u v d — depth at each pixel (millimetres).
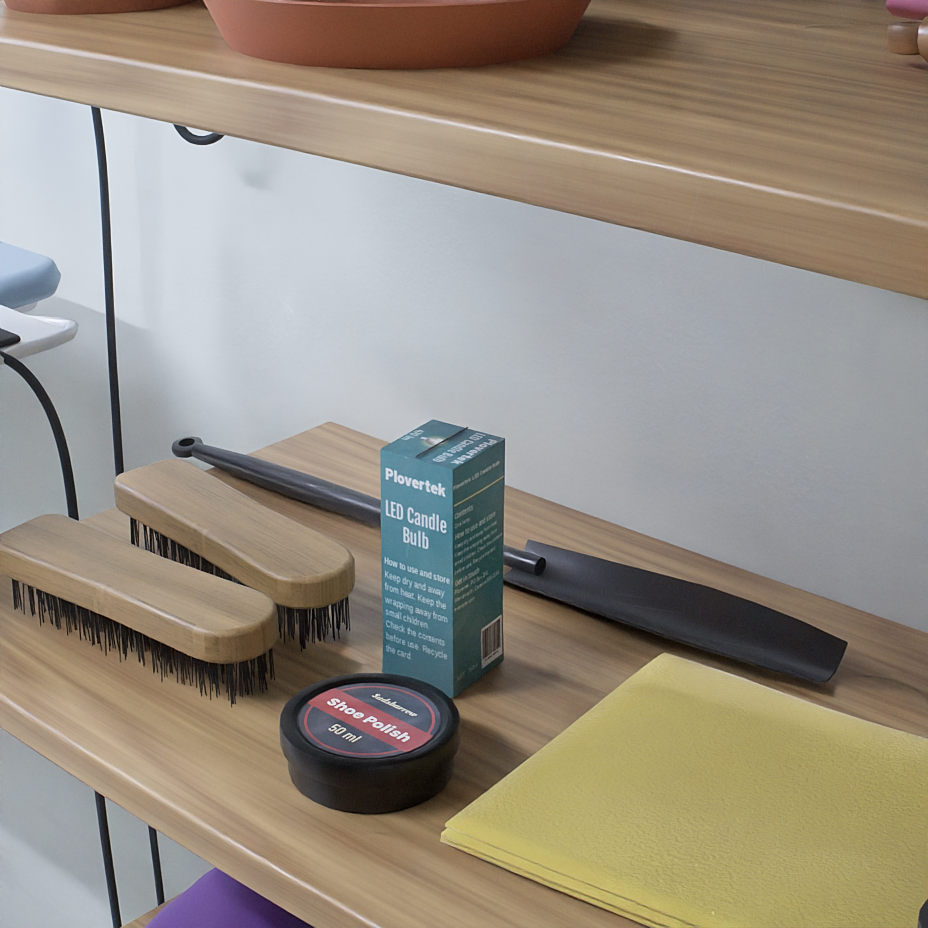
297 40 538
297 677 765
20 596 811
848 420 811
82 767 706
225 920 906
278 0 530
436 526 726
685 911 596
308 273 1028
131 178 1117
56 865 1463
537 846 634
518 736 724
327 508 921
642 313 874
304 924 935
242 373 1094
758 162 434
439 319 968
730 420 856
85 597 767
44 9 649
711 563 877
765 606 798
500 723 733
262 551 795
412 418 1003
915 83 539
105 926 1437
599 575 845
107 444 1217
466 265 944
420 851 645
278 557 790
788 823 651
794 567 854
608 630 811
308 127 511
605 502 924
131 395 1181
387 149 492
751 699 735
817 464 829
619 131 463
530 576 858
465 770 699
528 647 795
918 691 758
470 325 954
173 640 737
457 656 746
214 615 737
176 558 871
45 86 593
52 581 777
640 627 792
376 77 528
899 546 810
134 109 563
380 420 1021
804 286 807
